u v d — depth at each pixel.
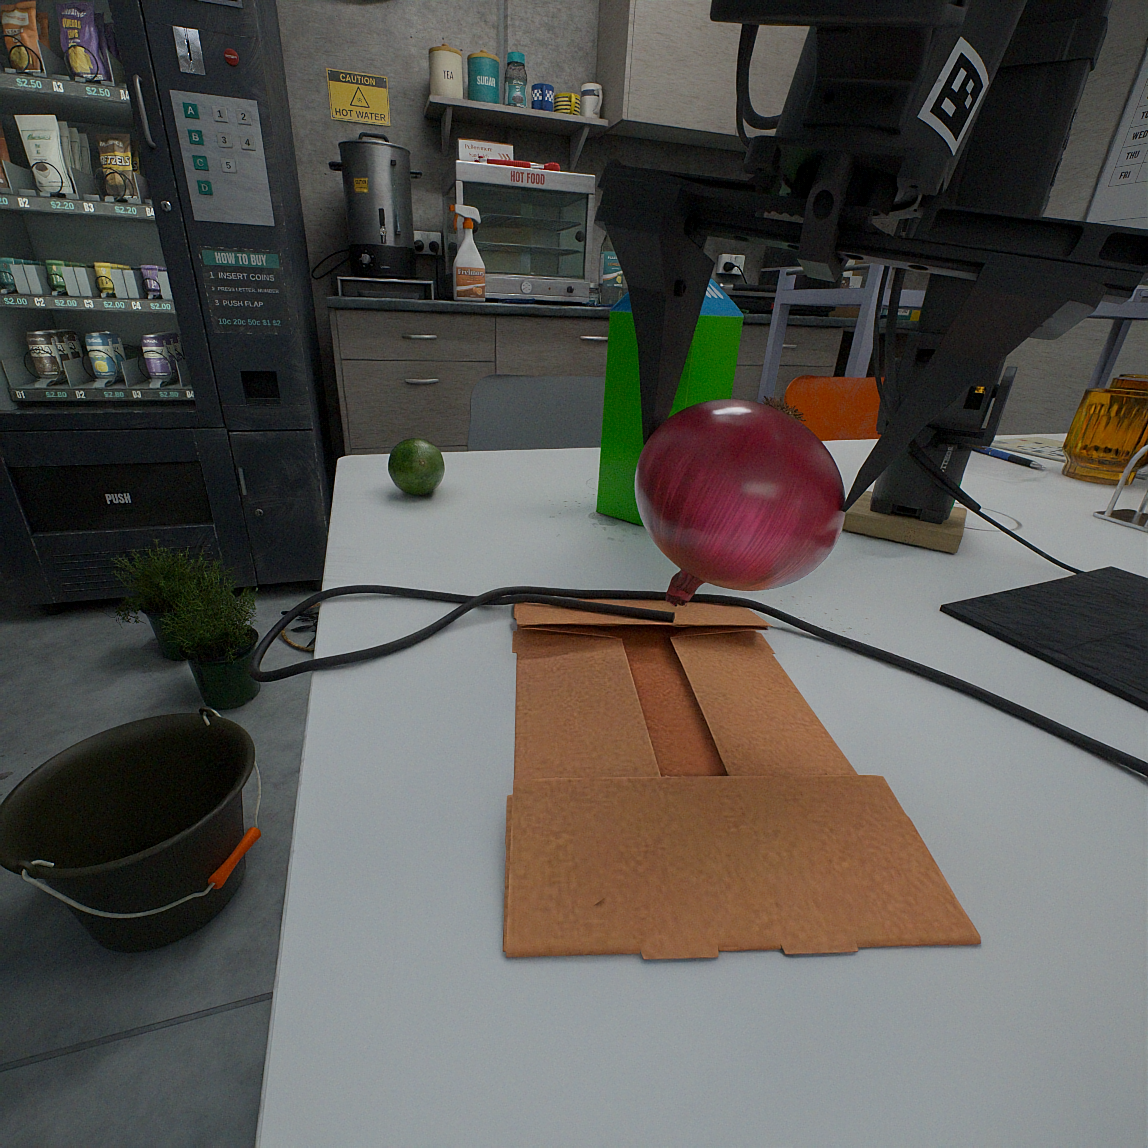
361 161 1.883
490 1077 0.139
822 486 0.202
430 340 1.912
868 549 0.466
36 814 0.855
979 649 0.330
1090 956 0.171
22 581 1.654
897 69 0.156
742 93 0.272
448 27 2.044
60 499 1.886
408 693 0.273
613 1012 0.153
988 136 0.360
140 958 0.869
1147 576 0.437
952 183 0.369
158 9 1.275
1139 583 0.413
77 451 1.566
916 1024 0.153
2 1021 0.788
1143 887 0.193
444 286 2.358
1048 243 0.172
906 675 0.303
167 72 1.320
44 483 1.855
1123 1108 0.138
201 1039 0.778
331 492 2.189
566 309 1.977
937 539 0.463
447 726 0.253
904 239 0.186
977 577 0.423
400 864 0.190
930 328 0.417
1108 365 1.863
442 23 2.035
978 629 0.351
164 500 1.976
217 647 1.331
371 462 0.651
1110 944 0.175
